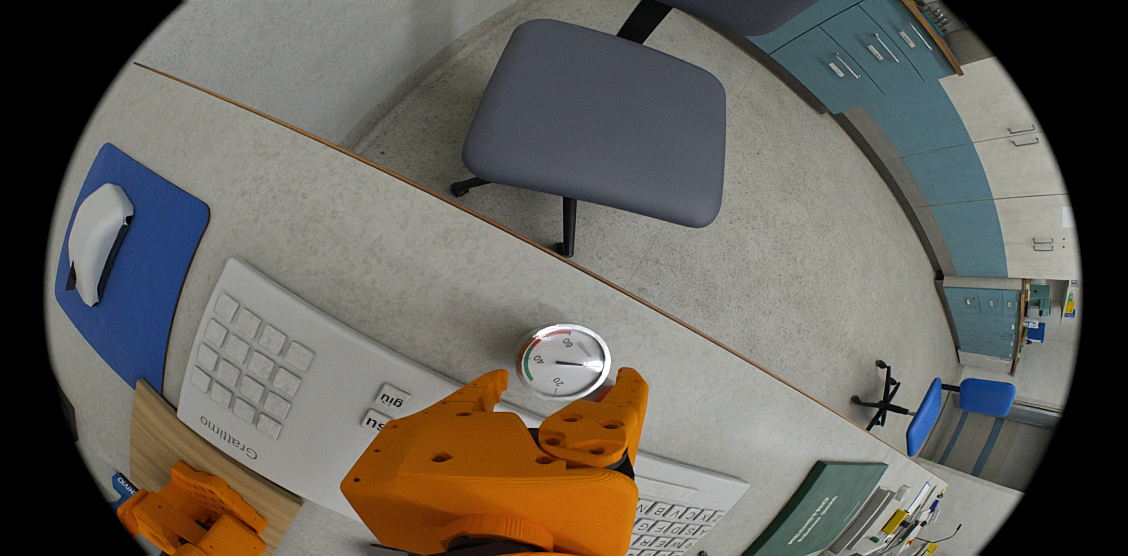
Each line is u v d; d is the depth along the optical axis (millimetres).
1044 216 515
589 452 64
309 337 150
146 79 85
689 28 1052
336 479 155
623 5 969
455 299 184
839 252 1316
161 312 126
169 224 124
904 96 817
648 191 518
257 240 151
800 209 1225
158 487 106
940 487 804
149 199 114
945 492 1557
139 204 111
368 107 693
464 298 186
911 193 1337
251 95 323
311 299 163
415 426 79
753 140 1144
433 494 53
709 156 546
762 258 1172
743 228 1140
